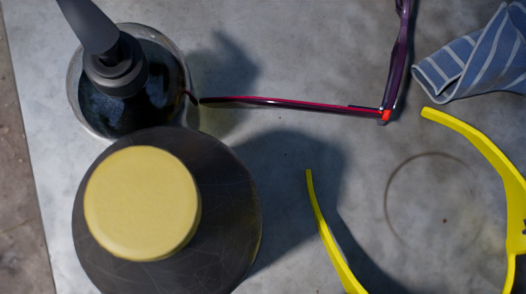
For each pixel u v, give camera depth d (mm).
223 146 293
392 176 464
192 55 476
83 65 321
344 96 474
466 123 474
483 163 469
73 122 464
